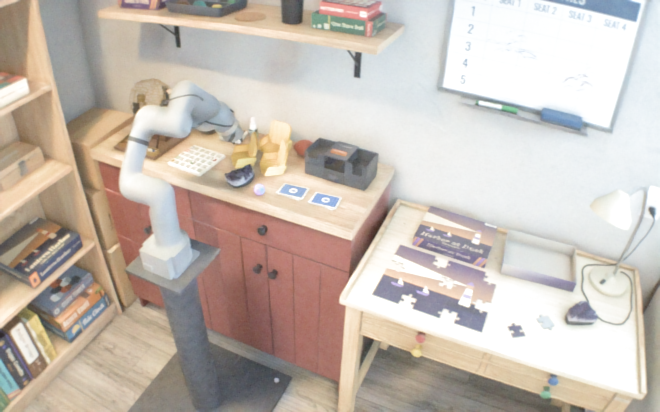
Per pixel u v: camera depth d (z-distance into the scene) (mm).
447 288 1475
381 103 1666
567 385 1274
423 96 1587
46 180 1738
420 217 1759
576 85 1341
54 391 1950
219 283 1937
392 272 1528
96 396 1952
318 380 2083
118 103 2224
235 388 2021
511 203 1653
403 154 1737
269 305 1874
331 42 1339
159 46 1937
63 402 1911
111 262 2193
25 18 1497
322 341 1855
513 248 1627
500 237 1678
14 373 1784
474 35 1398
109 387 1995
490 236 1619
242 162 1719
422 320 1376
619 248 1553
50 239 1940
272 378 2070
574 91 1353
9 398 1772
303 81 1748
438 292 1461
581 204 1538
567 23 1260
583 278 1508
